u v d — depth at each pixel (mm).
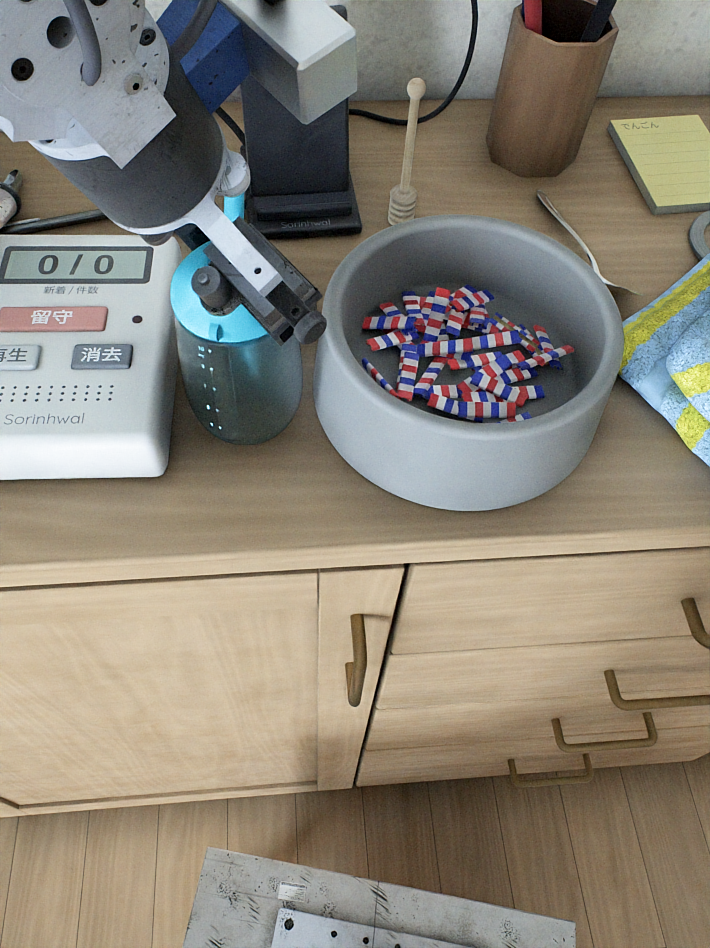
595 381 409
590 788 1227
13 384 426
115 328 451
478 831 1187
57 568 420
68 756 836
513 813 1203
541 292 489
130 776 959
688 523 446
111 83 209
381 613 519
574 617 558
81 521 432
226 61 257
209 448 462
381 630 549
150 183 255
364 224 575
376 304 500
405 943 694
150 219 274
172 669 607
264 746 875
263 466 456
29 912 1108
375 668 628
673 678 733
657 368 487
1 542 423
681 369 458
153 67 230
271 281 276
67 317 451
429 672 650
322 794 1207
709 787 1235
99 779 959
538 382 476
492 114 613
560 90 550
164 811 1186
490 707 775
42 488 443
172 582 449
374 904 718
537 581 492
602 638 607
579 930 1122
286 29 242
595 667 678
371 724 808
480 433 388
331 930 697
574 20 570
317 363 457
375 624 537
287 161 558
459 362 467
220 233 277
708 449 461
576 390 468
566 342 486
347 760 954
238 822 1181
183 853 1156
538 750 999
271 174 562
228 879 725
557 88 549
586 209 594
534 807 1209
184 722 752
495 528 440
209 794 1084
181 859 1151
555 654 634
